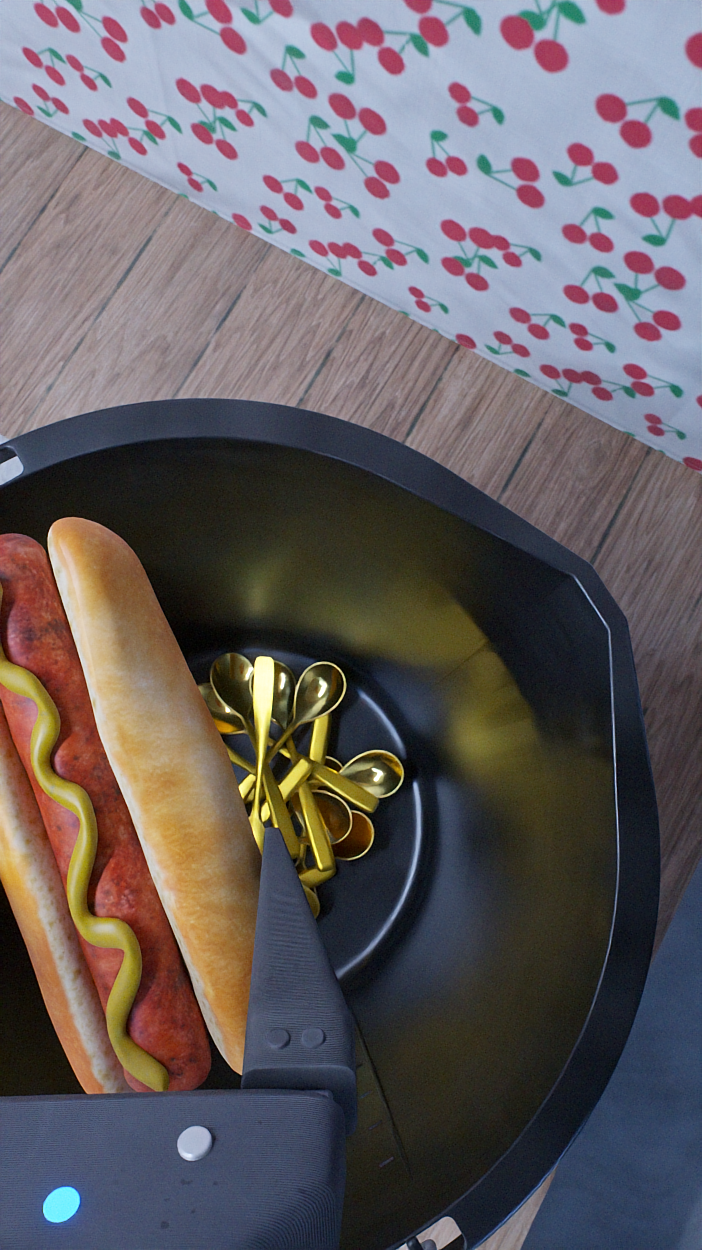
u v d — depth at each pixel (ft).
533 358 2.066
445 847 1.788
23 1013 1.453
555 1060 1.085
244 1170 0.493
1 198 2.168
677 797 2.010
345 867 1.885
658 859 1.109
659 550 2.107
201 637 1.897
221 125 1.871
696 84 1.255
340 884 1.878
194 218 2.187
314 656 1.945
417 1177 1.111
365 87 1.574
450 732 1.673
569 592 1.181
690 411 1.946
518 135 1.499
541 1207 4.026
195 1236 0.463
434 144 1.615
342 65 1.554
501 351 2.107
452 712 1.619
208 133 1.918
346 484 1.227
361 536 1.347
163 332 2.131
